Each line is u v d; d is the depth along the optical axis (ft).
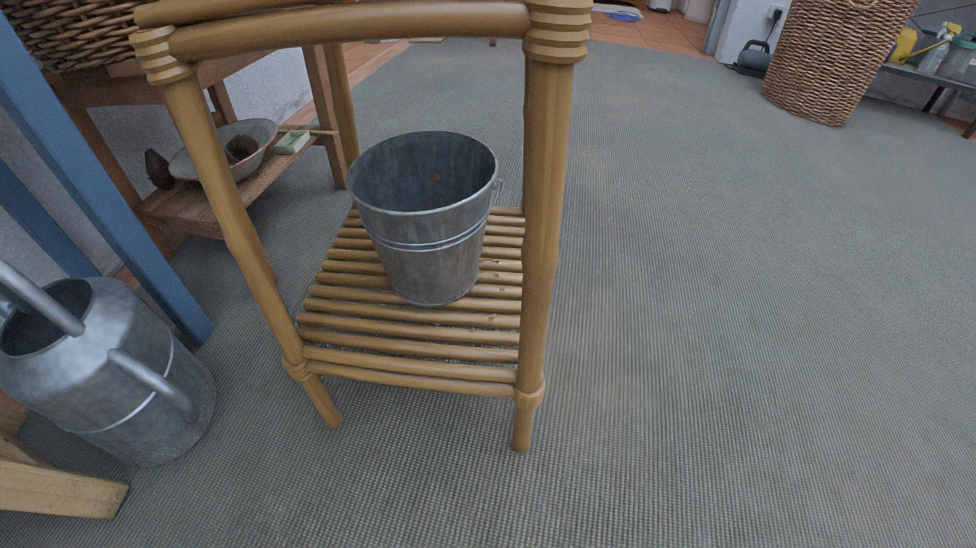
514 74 4.547
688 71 5.070
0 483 0.833
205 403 1.506
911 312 1.883
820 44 3.535
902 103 5.037
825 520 1.177
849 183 2.983
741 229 2.455
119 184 1.829
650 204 2.637
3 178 1.368
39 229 1.566
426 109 3.775
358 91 4.262
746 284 2.089
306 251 2.322
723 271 2.168
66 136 1.014
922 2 4.058
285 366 1.196
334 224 2.502
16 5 0.938
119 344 1.075
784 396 1.571
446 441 1.519
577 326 1.918
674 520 1.251
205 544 1.171
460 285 1.295
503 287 1.383
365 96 4.127
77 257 1.790
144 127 2.262
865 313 1.895
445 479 1.407
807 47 3.665
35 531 1.115
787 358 1.716
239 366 1.738
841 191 2.873
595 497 1.339
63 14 0.983
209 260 2.280
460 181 1.374
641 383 1.678
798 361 1.699
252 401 1.610
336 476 1.399
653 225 2.471
